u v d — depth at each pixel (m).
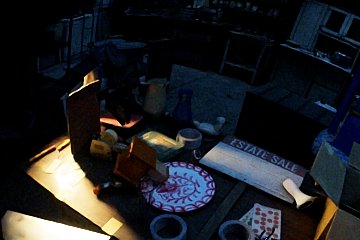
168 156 1.007
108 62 0.466
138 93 1.157
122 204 0.821
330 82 3.339
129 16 3.231
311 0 2.725
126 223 0.781
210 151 1.092
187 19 3.223
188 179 0.967
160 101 1.088
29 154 1.729
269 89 2.484
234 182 1.043
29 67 1.088
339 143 1.558
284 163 1.185
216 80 3.657
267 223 0.947
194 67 3.898
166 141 1.049
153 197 0.855
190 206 0.875
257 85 3.927
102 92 0.543
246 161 1.114
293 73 3.434
